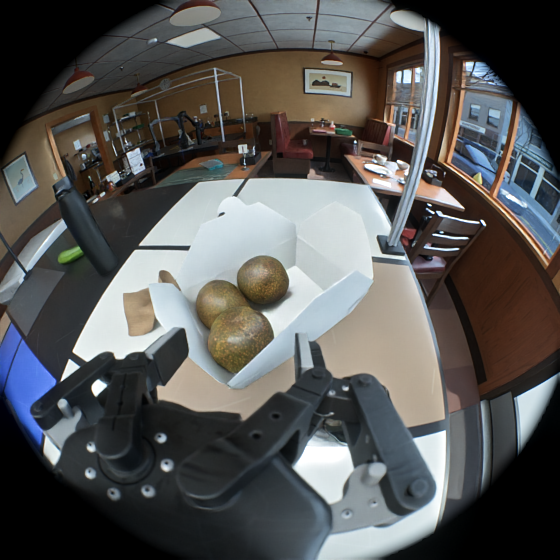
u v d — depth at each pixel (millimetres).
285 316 319
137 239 500
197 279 283
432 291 1069
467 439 564
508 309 662
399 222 364
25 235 1223
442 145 1215
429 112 191
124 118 2233
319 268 336
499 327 722
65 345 264
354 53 1816
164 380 91
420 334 276
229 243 285
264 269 265
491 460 362
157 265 416
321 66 2163
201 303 248
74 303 343
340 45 1588
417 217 1915
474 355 911
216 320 197
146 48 936
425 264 955
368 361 259
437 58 105
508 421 411
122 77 1474
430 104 179
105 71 971
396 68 1462
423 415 189
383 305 322
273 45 1793
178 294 252
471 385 806
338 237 282
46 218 1573
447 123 1031
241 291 283
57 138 2128
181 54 1532
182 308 228
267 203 576
